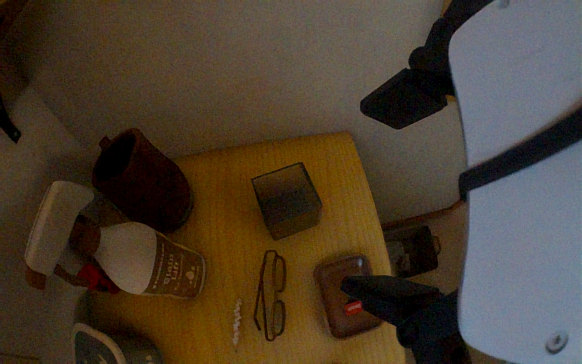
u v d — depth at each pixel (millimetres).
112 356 143
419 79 78
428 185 777
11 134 122
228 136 422
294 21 239
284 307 280
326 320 257
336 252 324
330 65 309
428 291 66
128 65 235
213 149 449
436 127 463
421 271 1046
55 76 178
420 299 62
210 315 280
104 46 189
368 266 291
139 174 229
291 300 291
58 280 206
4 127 102
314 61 301
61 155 270
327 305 275
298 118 406
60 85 198
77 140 319
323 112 399
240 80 314
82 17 130
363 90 358
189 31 223
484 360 647
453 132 485
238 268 319
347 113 407
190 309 284
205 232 352
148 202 259
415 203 941
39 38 102
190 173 417
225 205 376
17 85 115
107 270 141
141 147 234
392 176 662
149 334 254
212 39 243
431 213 1142
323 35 261
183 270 249
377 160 568
